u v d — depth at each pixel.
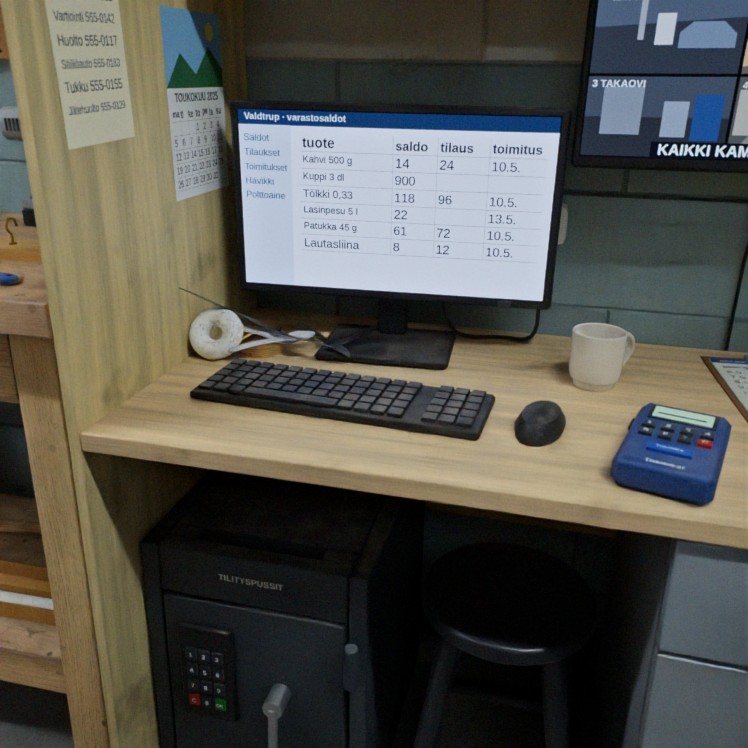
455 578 1.172
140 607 1.203
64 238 0.926
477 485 0.884
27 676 1.363
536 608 1.112
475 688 1.364
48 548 1.210
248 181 1.254
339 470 0.916
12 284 1.076
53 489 1.164
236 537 1.190
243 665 1.193
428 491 0.895
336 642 1.130
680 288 1.317
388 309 1.324
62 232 0.922
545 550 1.563
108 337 1.037
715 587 0.855
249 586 1.139
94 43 0.945
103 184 0.991
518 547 1.248
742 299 1.299
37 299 1.010
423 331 1.360
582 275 1.350
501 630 1.065
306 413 1.049
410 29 1.279
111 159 1.002
